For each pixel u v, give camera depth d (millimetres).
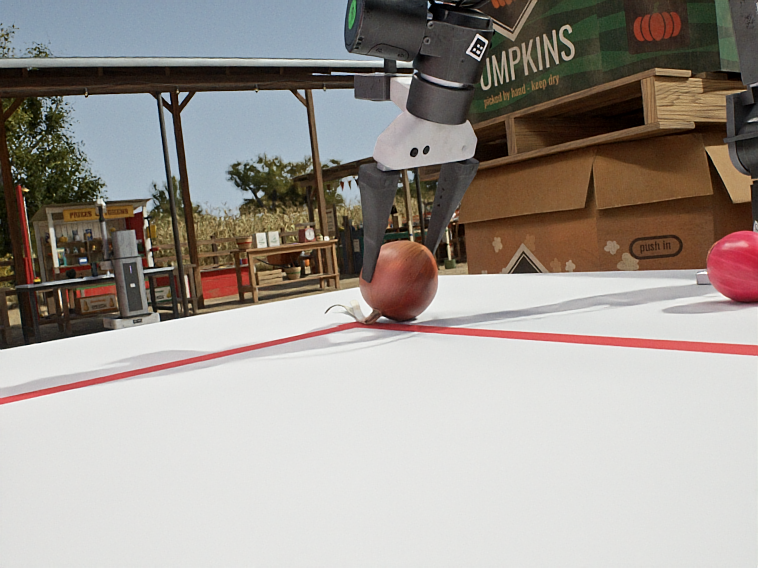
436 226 644
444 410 314
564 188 1753
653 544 167
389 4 480
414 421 302
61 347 723
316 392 380
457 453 253
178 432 325
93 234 17491
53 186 23693
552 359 397
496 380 361
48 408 412
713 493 191
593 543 172
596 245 1696
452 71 515
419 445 267
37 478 274
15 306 16378
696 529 172
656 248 1648
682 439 239
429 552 177
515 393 330
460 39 502
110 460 290
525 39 1831
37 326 7000
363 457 260
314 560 180
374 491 224
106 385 470
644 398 295
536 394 323
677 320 476
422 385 369
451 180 617
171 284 7970
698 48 1570
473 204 2139
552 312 585
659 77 1477
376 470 244
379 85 574
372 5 476
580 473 219
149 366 533
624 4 1597
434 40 503
